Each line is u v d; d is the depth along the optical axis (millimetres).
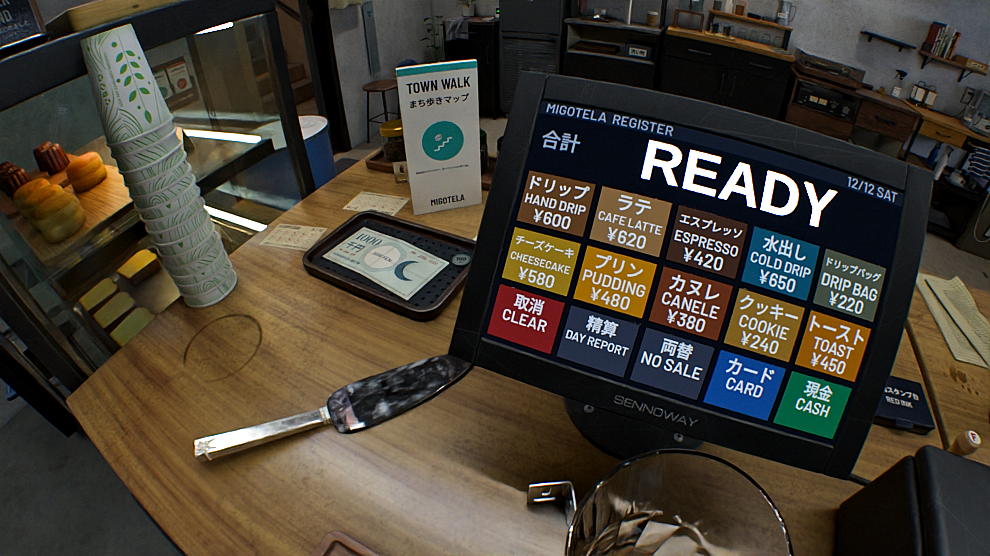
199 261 436
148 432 331
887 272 176
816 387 190
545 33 2818
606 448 325
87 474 1085
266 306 468
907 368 356
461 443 340
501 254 257
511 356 254
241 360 406
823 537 245
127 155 327
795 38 2245
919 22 1727
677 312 220
